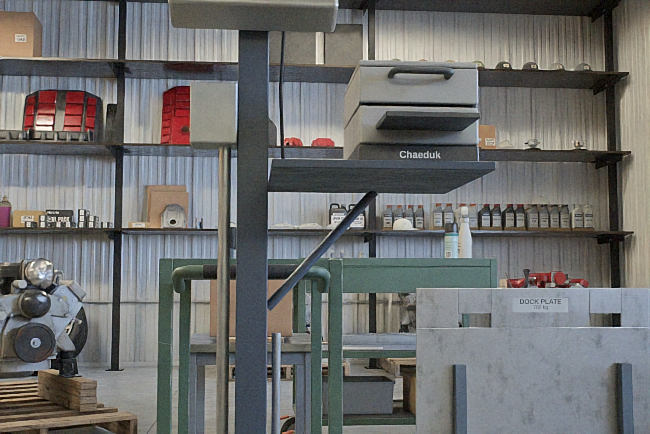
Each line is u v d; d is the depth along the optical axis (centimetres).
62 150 771.3
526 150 777.4
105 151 776.8
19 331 397.6
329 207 818.2
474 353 291.4
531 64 792.9
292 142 761.1
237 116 132.3
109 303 791.3
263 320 129.7
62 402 439.6
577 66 802.5
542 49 854.1
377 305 816.4
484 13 851.7
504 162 840.3
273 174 114.6
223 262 131.4
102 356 788.6
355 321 811.1
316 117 826.7
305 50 814.0
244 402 128.4
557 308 294.5
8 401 456.9
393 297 818.5
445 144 115.4
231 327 259.3
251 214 130.9
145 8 818.6
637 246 780.0
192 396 247.7
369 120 114.5
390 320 815.7
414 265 353.4
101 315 791.0
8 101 800.1
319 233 777.1
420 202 829.0
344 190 133.8
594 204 844.5
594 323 834.8
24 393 489.5
